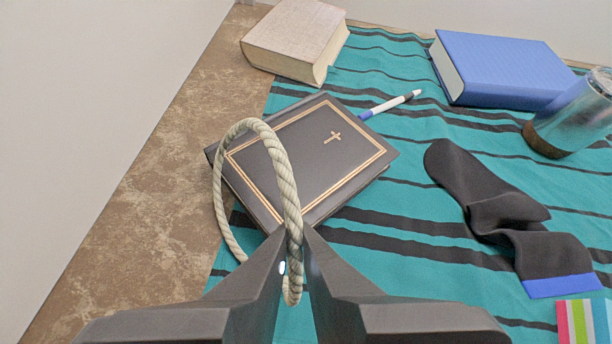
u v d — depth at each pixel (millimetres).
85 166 218
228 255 236
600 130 300
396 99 373
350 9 498
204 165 287
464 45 423
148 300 210
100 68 216
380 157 280
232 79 373
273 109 347
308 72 370
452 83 400
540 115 347
